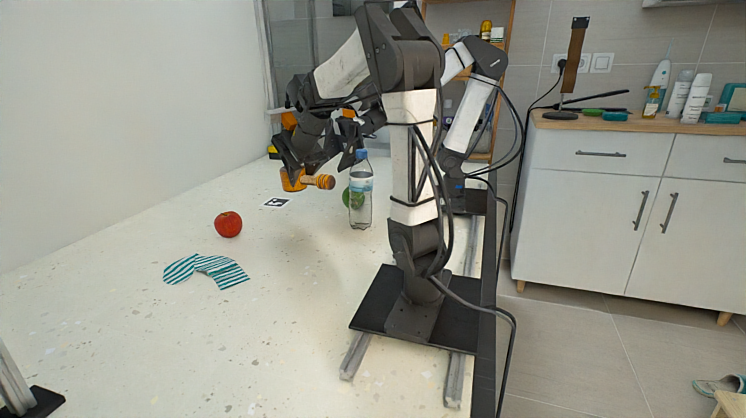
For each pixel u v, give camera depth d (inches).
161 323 24.76
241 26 55.95
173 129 45.99
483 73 35.22
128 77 39.57
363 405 18.63
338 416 18.10
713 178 52.71
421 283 22.77
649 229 58.07
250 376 20.49
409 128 19.58
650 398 49.95
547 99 68.98
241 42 56.35
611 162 56.13
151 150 43.30
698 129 50.62
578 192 59.35
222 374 20.66
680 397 49.98
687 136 51.78
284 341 22.93
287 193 47.46
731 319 63.89
